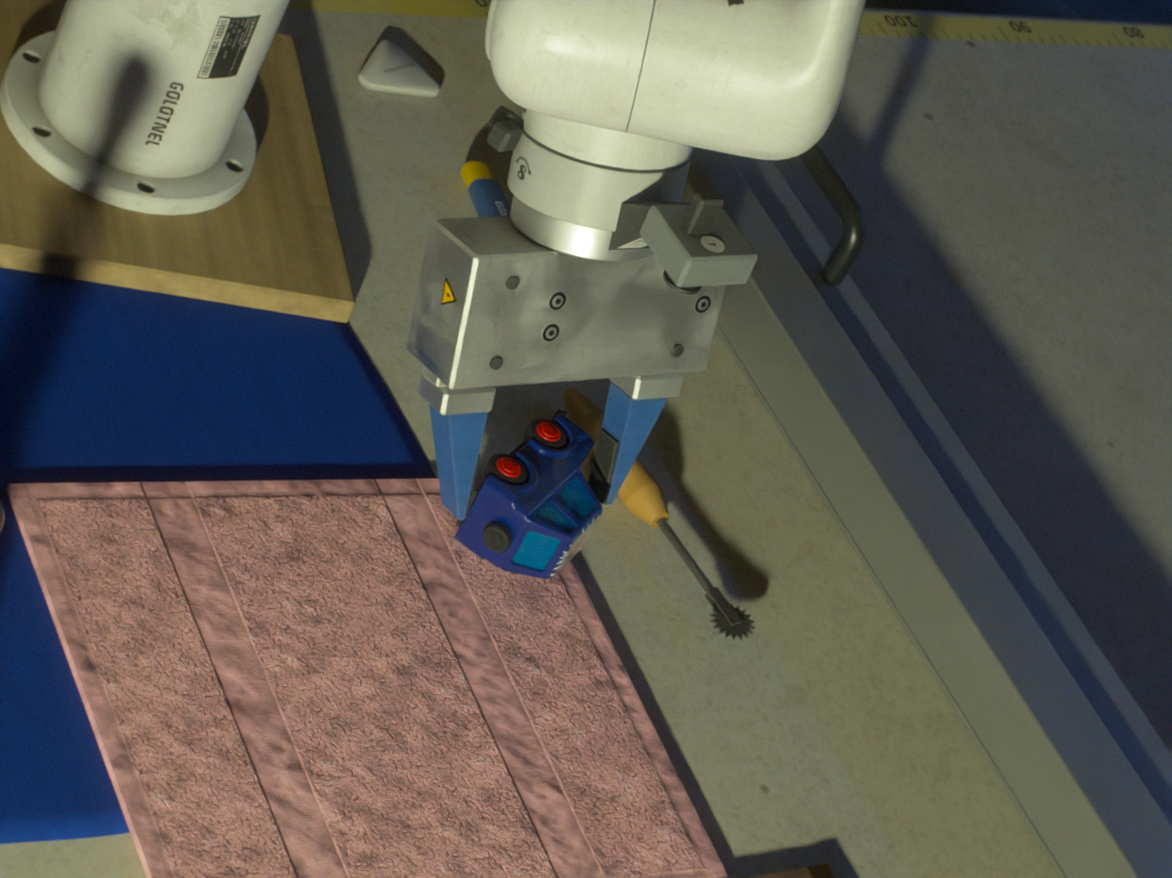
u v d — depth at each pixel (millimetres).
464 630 1339
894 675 1443
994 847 1386
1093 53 1963
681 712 1365
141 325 1402
